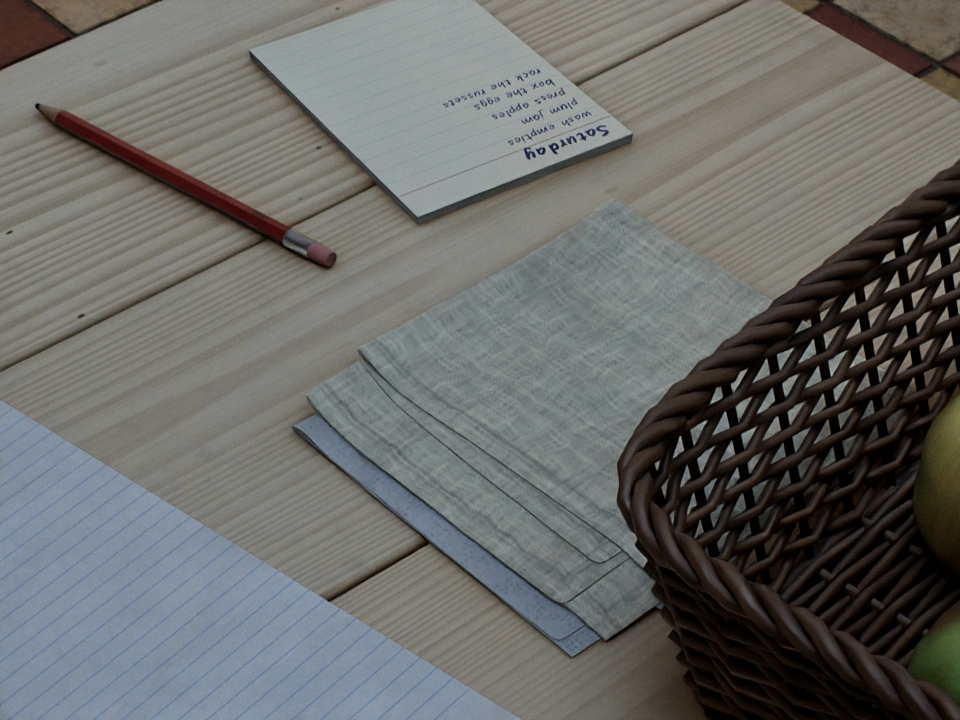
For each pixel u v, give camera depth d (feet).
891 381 2.852
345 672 2.736
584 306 3.163
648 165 3.445
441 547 2.873
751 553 2.862
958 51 8.283
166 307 3.234
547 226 3.344
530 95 3.556
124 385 3.118
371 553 2.878
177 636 2.784
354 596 2.826
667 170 3.434
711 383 2.609
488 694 2.707
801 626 2.339
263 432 3.043
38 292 3.265
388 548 2.884
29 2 8.683
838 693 2.374
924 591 2.787
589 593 2.800
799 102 3.552
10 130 3.551
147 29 3.745
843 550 2.837
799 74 3.606
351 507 2.938
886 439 2.868
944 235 2.881
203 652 2.765
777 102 3.553
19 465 3.008
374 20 3.723
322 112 3.539
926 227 2.851
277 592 2.833
